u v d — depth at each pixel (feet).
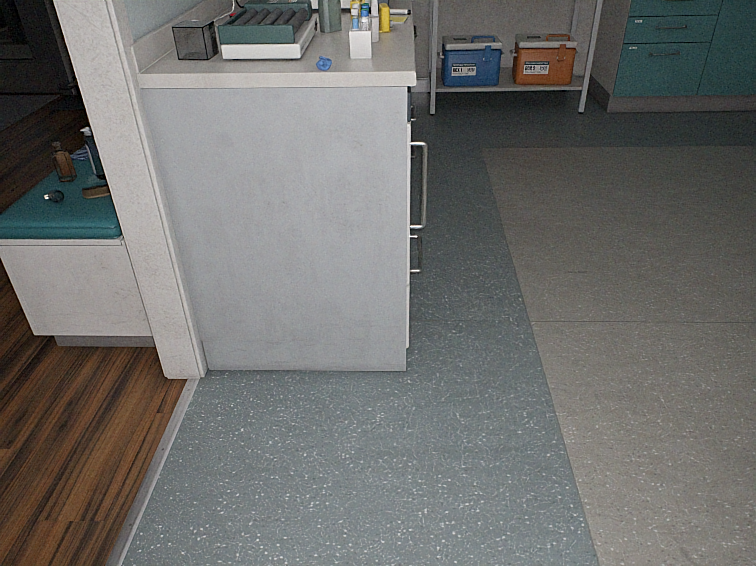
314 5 6.439
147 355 6.359
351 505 4.774
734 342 6.342
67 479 5.050
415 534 4.552
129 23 4.493
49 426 5.551
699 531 4.534
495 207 9.065
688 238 8.168
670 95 12.122
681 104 12.424
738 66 11.777
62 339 6.459
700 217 8.659
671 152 10.704
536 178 9.910
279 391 5.863
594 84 13.385
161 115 4.684
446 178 9.989
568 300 7.029
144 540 4.563
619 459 5.100
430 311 6.904
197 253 5.372
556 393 5.764
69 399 5.838
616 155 10.649
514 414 5.549
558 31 13.307
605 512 4.680
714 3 11.183
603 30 12.771
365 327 5.767
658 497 4.785
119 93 4.469
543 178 9.904
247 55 4.729
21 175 10.434
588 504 4.742
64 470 5.128
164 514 4.746
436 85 12.595
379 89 4.512
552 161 10.490
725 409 5.555
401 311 5.646
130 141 4.673
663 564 4.324
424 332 6.584
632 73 11.912
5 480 5.058
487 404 5.661
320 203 5.053
